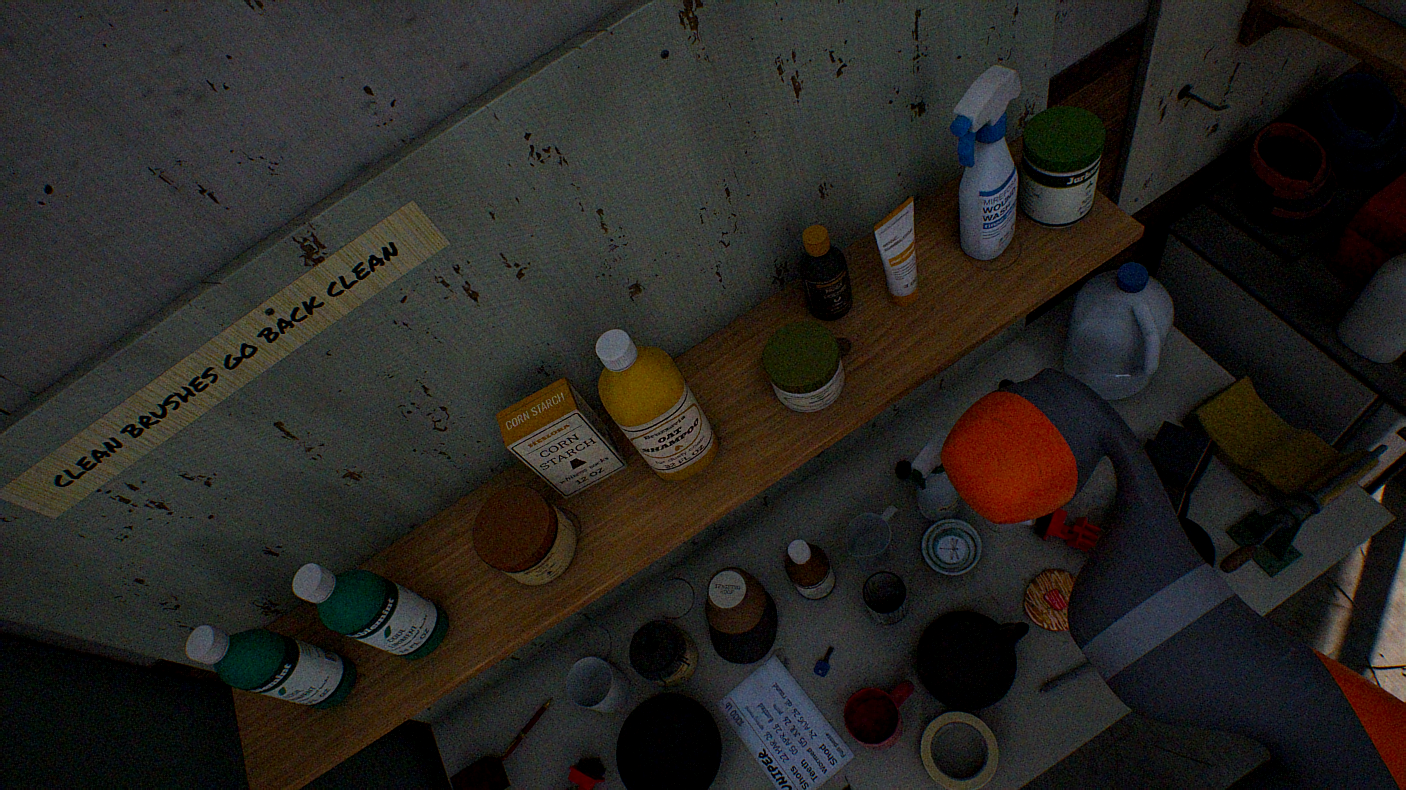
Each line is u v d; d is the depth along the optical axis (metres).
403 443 0.873
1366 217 1.113
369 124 0.621
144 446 0.706
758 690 1.291
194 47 0.521
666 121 0.736
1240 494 1.216
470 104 0.645
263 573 0.912
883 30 0.779
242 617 0.951
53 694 0.813
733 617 1.256
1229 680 0.601
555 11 0.629
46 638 0.840
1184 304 1.445
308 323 0.702
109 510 0.737
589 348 0.911
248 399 0.728
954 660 1.150
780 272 0.979
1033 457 0.715
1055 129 0.855
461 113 0.643
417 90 0.621
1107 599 0.658
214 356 0.677
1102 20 0.956
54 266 0.575
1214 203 1.329
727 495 0.889
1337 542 1.144
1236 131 1.295
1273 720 0.587
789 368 0.866
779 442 0.901
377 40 0.578
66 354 0.628
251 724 0.923
